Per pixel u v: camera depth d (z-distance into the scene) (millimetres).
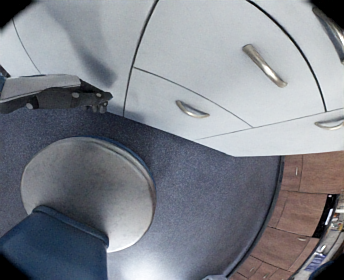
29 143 402
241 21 71
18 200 291
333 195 434
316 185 700
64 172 279
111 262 431
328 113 130
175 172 721
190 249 671
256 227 1038
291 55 84
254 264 661
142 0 60
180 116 420
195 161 785
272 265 459
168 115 437
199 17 84
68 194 271
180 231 670
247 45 106
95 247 193
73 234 192
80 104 166
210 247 743
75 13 57
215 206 806
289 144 362
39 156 248
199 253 693
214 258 744
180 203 703
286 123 253
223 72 181
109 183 331
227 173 887
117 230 306
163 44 148
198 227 727
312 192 710
